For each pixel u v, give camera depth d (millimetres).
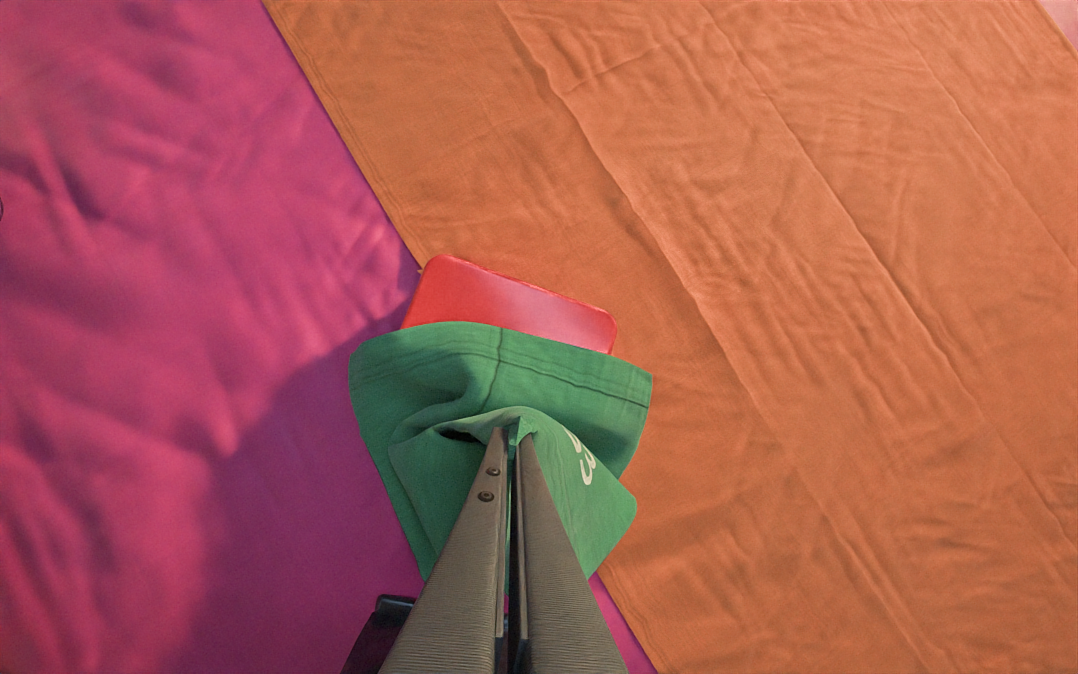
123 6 261
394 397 230
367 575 230
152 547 220
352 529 232
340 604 226
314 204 256
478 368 193
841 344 281
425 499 192
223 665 216
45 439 222
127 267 239
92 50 255
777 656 247
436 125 269
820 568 258
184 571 220
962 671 258
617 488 201
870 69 318
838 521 263
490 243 258
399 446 207
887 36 324
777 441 266
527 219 265
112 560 218
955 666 258
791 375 274
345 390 243
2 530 214
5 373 225
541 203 270
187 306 240
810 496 263
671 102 294
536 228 265
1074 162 327
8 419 222
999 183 315
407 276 256
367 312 250
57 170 242
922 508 271
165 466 227
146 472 225
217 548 224
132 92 254
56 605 212
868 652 254
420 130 268
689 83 298
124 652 212
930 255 300
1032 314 302
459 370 197
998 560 272
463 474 187
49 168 242
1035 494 281
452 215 264
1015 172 319
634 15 300
